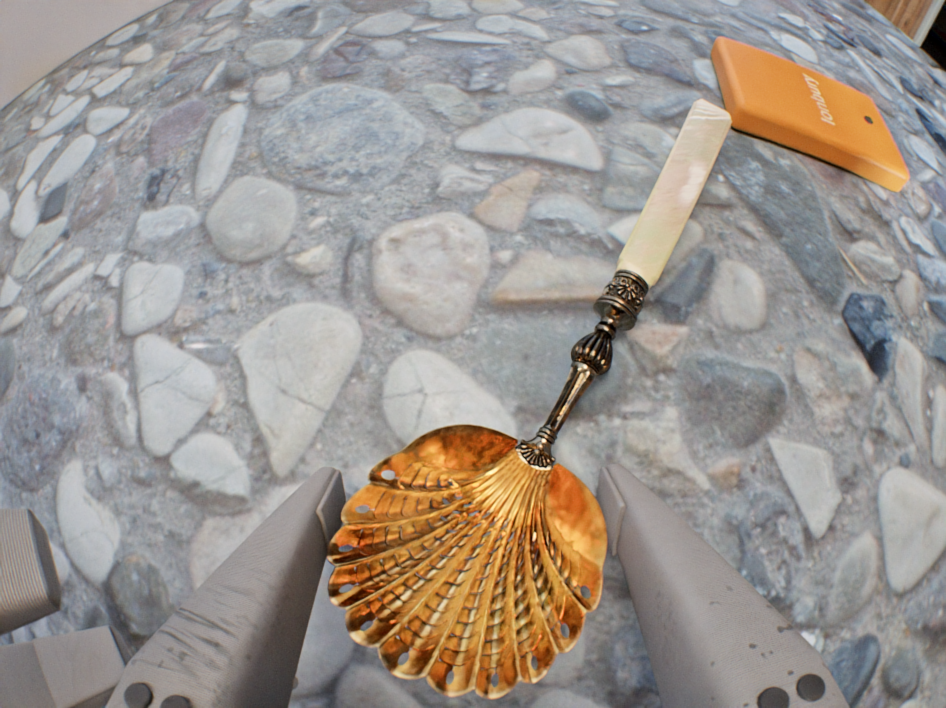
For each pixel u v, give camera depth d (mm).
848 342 132
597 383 128
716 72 185
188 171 165
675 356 131
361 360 131
